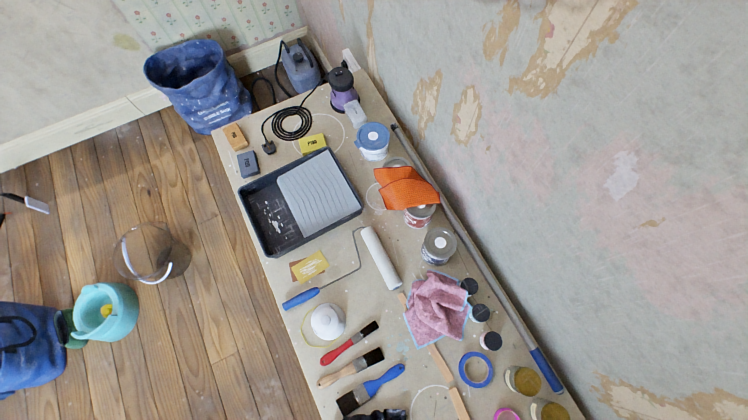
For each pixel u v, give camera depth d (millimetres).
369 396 1017
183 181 2197
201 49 2097
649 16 400
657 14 392
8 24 1648
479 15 675
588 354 877
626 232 579
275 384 1765
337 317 1074
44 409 1749
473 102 841
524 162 758
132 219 2111
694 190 443
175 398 1753
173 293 1943
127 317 1831
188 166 2235
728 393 535
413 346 1077
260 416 1716
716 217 432
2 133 2066
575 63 522
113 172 2232
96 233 2083
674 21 379
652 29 403
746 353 478
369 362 1049
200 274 1979
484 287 1137
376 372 1053
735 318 469
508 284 1156
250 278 1964
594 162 574
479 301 1121
